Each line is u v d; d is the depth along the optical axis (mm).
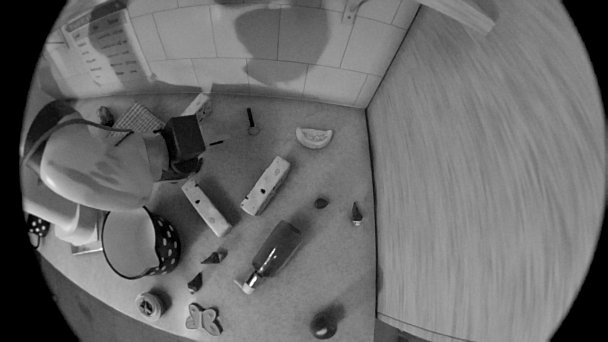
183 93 553
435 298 238
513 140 157
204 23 364
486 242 178
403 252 354
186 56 439
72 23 207
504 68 160
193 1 309
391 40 409
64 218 230
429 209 301
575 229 69
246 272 394
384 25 376
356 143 567
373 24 378
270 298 378
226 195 455
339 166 530
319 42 430
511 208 152
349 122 593
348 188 509
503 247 152
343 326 370
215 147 499
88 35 274
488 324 132
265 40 423
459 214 234
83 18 219
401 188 397
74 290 695
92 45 308
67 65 319
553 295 69
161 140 264
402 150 407
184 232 402
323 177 511
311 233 452
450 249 237
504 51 154
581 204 67
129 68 429
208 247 400
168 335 855
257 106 569
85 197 129
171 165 271
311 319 370
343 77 523
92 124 144
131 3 260
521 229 134
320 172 515
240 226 433
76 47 283
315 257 431
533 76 121
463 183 234
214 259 373
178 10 319
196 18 348
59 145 93
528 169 135
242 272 392
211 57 454
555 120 100
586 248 50
